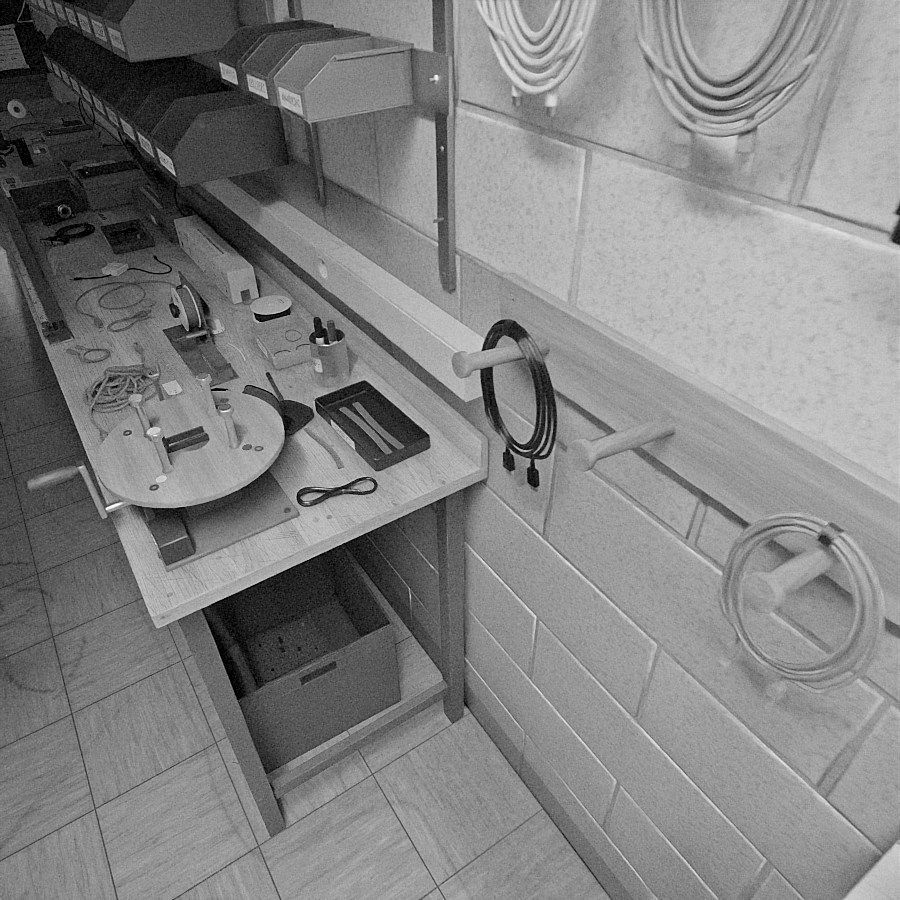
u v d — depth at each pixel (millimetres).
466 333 1094
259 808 1488
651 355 770
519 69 703
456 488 1203
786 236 599
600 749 1259
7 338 3483
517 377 1042
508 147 869
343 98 920
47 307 1734
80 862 1551
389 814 1619
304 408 1338
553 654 1280
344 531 1100
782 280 618
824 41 457
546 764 1507
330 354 1378
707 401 715
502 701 1594
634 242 749
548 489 1088
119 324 1663
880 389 578
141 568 1043
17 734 1797
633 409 816
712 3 580
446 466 1217
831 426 629
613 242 775
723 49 586
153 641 2017
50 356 1549
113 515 1136
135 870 1536
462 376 850
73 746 1768
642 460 868
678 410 755
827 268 579
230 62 1078
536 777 1587
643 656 1029
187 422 1126
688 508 829
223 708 1243
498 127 871
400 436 1282
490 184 928
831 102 528
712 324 701
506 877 1509
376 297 1237
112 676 1928
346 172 1284
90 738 1784
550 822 1598
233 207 1790
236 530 1091
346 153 1256
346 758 1728
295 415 1342
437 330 1103
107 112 1749
